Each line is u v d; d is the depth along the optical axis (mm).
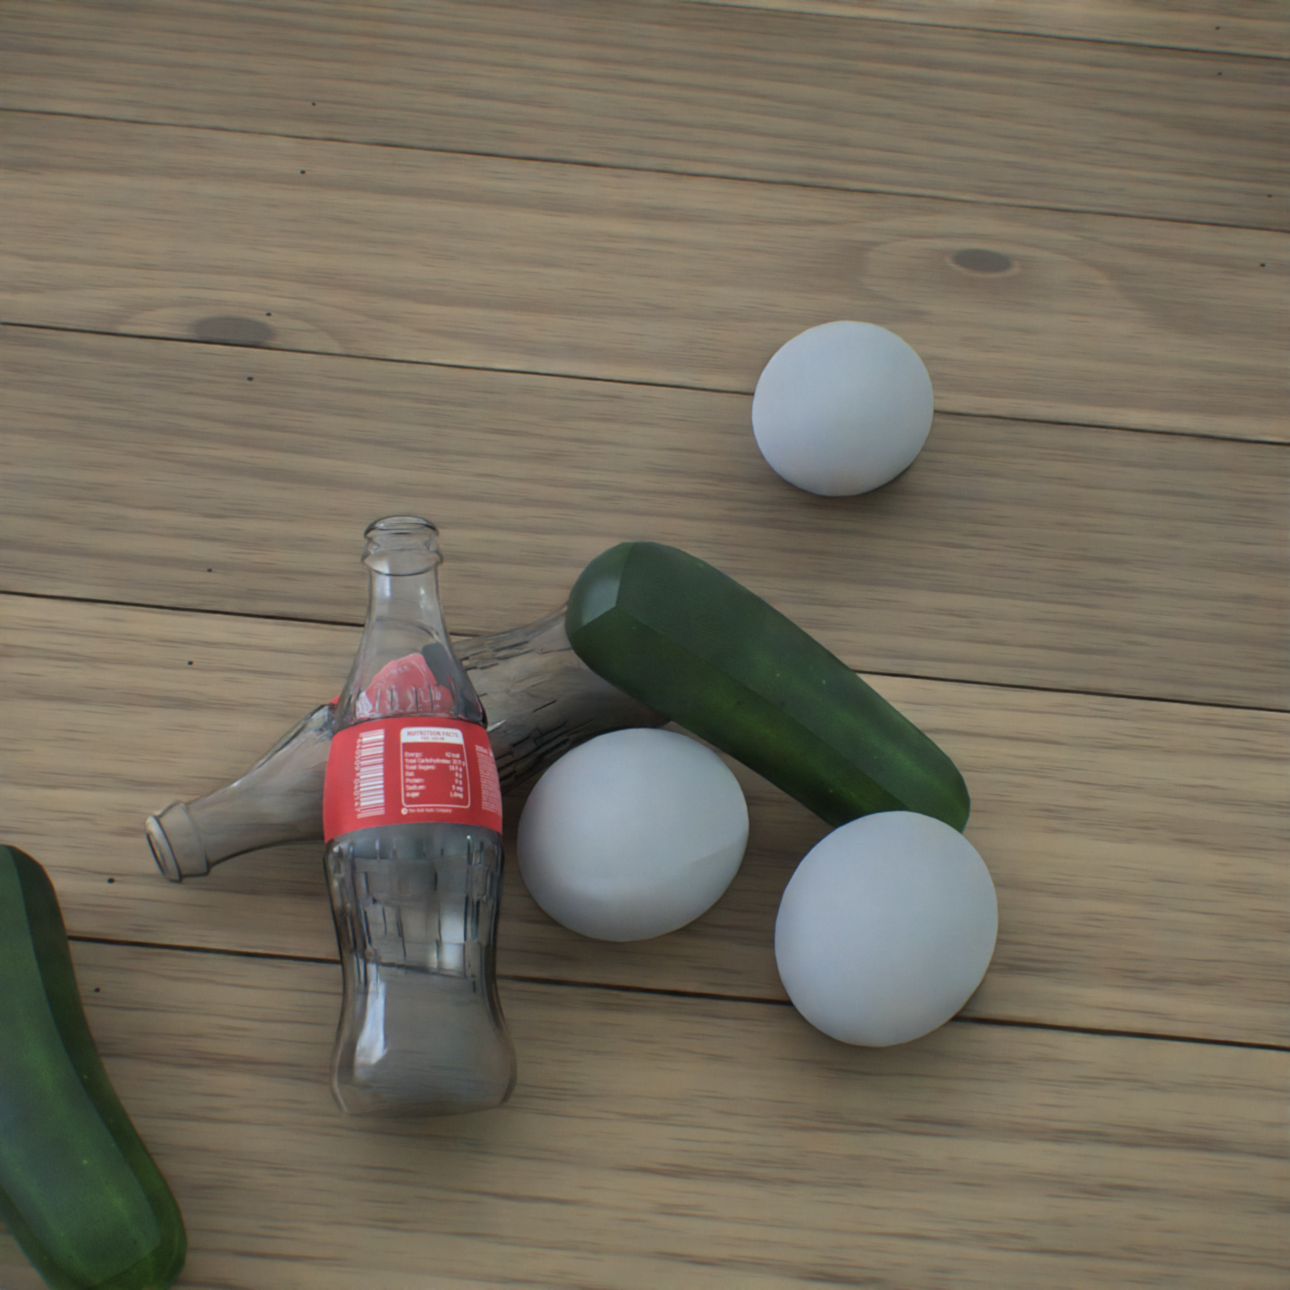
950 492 809
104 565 755
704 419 826
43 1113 567
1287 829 714
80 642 730
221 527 771
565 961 660
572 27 995
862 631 759
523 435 813
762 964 665
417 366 834
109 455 791
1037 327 876
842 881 615
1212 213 935
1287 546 803
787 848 694
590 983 657
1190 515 810
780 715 652
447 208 901
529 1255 596
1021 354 864
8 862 620
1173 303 893
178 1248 563
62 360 823
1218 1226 616
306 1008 642
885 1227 609
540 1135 620
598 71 973
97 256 864
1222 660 762
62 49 955
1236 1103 643
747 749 661
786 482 807
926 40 1008
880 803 664
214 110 933
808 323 868
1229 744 736
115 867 671
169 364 825
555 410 824
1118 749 731
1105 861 700
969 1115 634
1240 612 779
